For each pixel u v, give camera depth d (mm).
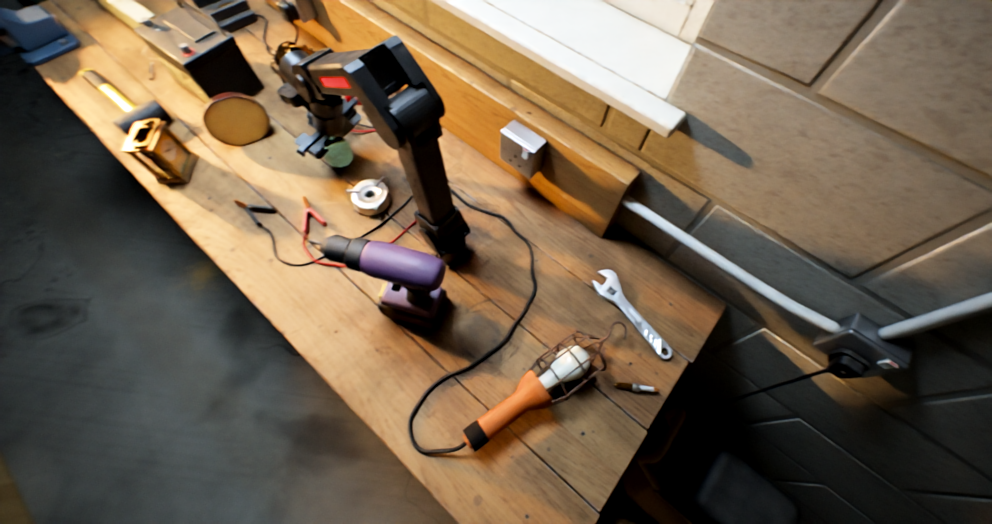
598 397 734
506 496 657
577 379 706
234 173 943
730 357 960
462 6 701
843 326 645
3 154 2043
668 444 961
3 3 2385
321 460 1450
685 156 655
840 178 519
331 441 1480
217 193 915
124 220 1886
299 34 1187
